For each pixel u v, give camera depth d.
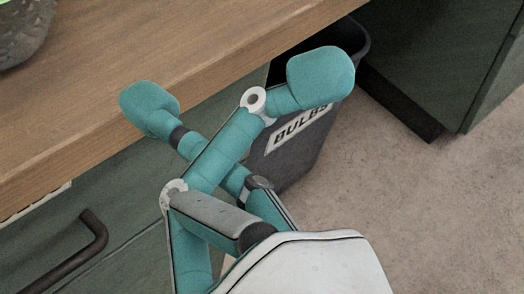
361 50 1.462
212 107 0.716
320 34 1.580
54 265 0.664
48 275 0.601
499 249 1.732
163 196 0.322
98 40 0.588
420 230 1.707
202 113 0.708
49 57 0.564
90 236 0.683
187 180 0.323
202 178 0.323
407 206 1.741
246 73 0.664
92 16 0.603
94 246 0.628
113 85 0.563
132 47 0.593
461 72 1.704
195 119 0.704
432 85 1.777
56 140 0.519
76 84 0.554
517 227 1.789
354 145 1.819
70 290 0.716
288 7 0.673
